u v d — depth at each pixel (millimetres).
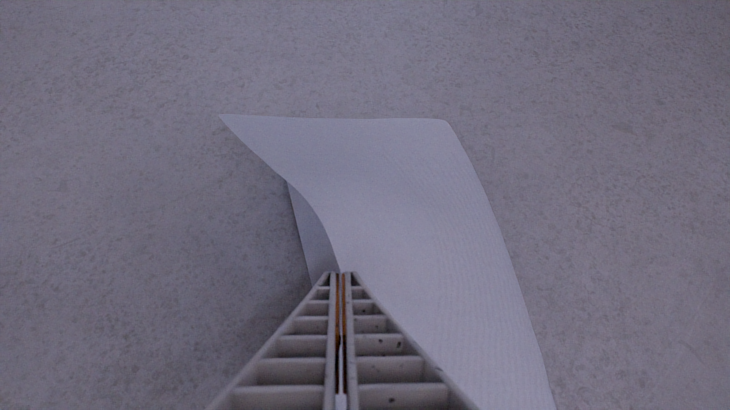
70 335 305
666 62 468
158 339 309
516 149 403
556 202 382
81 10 435
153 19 437
